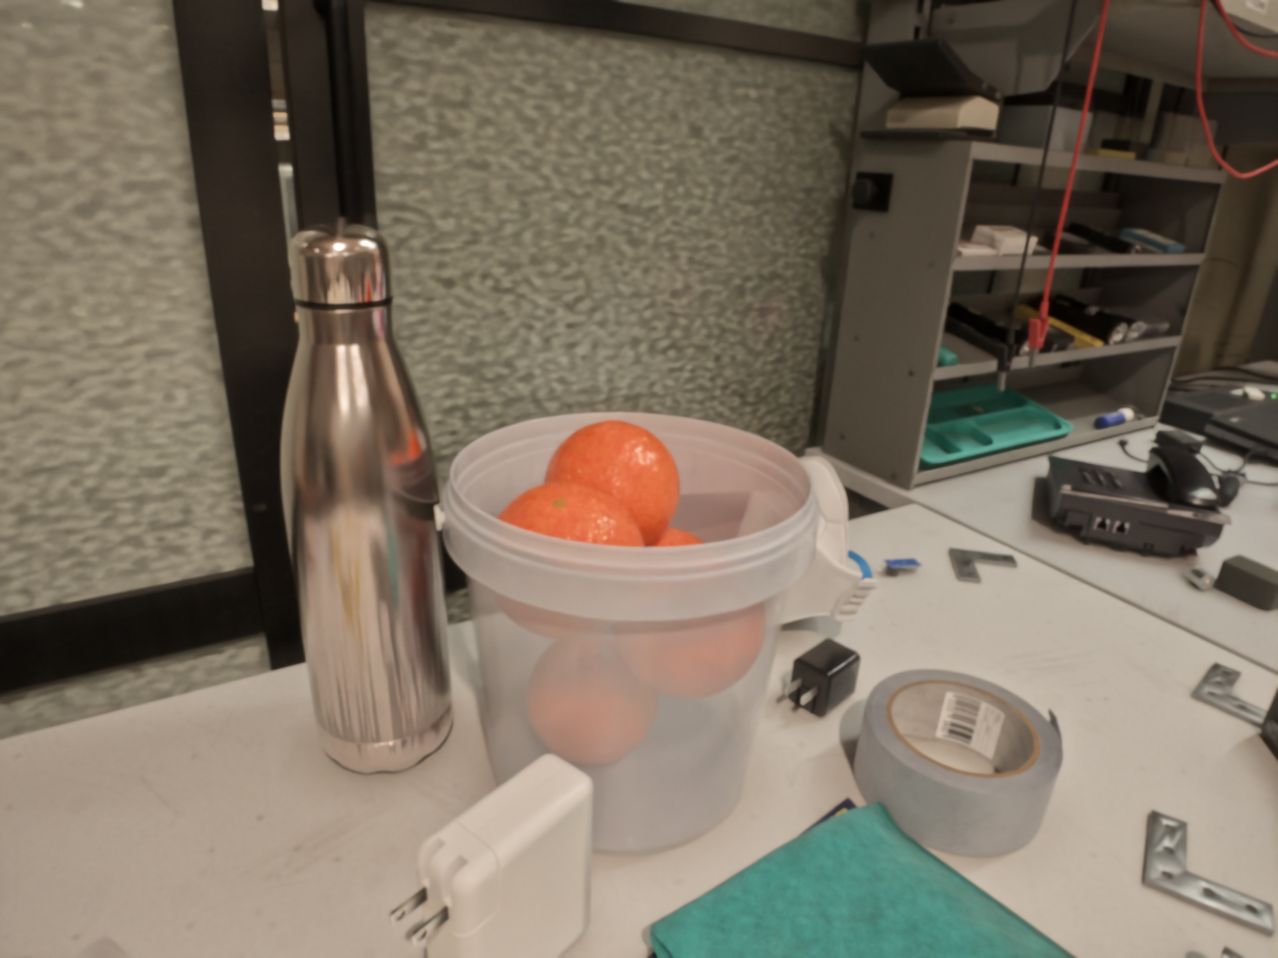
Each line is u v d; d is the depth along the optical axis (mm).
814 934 349
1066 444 1053
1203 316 1710
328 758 466
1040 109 849
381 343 381
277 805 430
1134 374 1196
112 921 357
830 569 569
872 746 445
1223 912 385
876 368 911
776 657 586
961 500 884
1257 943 372
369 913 371
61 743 462
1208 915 387
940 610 659
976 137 798
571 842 330
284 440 387
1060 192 1088
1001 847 418
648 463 424
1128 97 1215
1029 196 1054
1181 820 442
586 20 734
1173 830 438
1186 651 615
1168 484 784
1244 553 788
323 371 370
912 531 802
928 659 592
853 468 962
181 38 577
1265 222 1723
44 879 374
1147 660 602
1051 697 554
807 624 630
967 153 764
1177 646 622
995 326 956
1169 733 521
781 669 572
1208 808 457
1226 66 1053
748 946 342
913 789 420
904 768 422
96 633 692
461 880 281
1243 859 421
